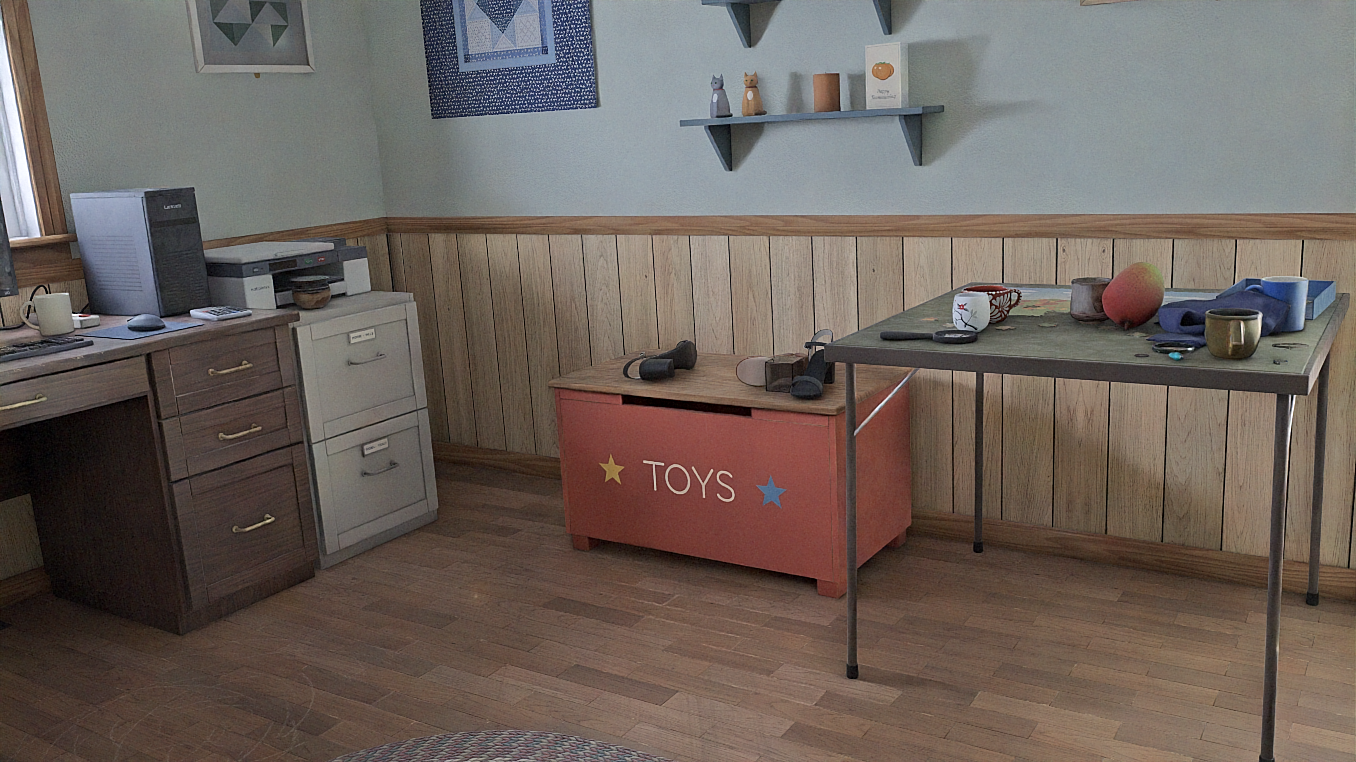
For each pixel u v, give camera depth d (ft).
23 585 10.394
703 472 9.844
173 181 11.365
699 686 8.130
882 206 10.279
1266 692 6.610
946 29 9.630
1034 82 9.341
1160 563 9.601
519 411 13.207
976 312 7.583
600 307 12.246
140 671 8.867
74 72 10.471
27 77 10.097
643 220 11.667
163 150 11.253
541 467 13.159
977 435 9.989
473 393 13.542
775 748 7.282
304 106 12.594
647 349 11.670
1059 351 6.968
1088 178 9.277
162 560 9.358
